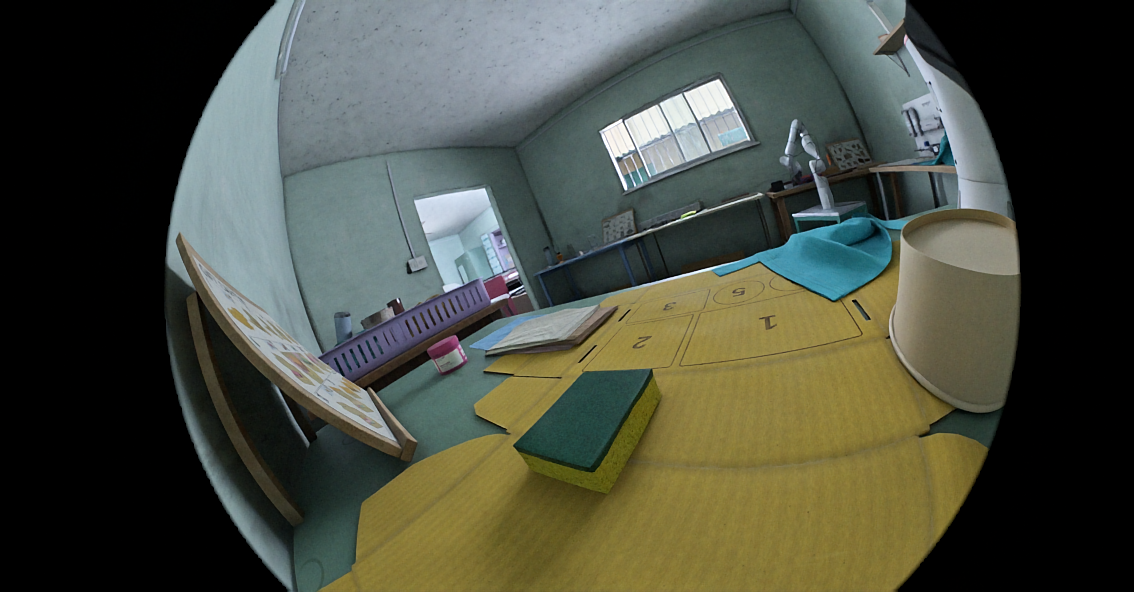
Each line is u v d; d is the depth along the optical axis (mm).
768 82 1702
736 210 2435
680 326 256
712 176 2434
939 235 55
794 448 80
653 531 75
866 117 1118
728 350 180
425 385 393
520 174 3557
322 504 97
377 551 65
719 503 75
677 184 2658
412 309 680
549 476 126
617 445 119
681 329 249
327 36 377
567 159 3198
